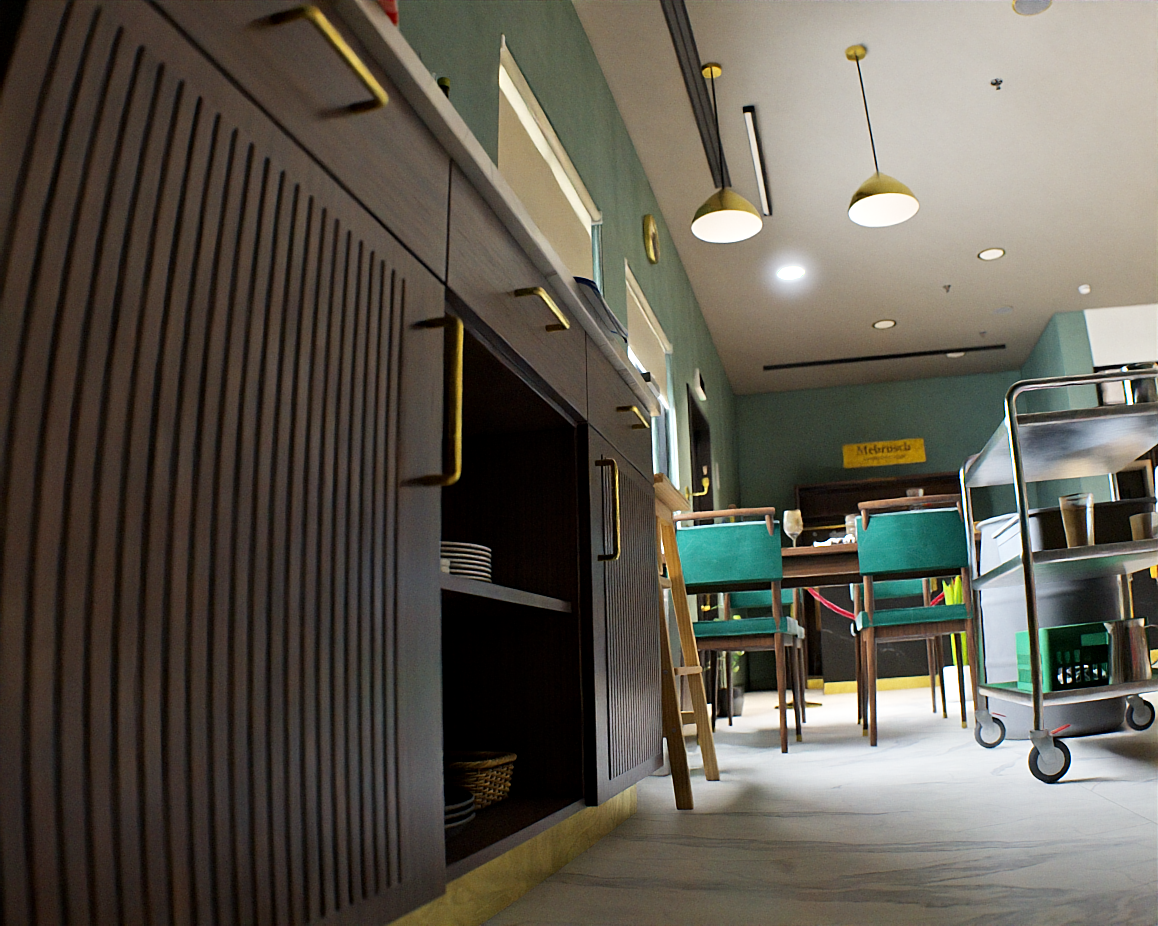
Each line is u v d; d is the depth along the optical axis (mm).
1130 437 2178
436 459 925
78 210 455
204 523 548
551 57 3602
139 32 506
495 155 2804
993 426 9611
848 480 9321
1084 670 2323
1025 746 2515
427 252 945
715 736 3919
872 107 4923
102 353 469
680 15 4179
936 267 7057
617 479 1560
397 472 831
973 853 1256
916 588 4460
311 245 707
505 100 3093
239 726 556
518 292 1219
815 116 5032
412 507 860
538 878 1267
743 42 4384
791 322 8235
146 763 464
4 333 398
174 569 515
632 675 1711
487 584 1121
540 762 1424
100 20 466
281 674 612
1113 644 1948
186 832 487
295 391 672
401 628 804
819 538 9801
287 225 673
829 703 6073
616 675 1580
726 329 8387
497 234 1172
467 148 1028
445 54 2436
